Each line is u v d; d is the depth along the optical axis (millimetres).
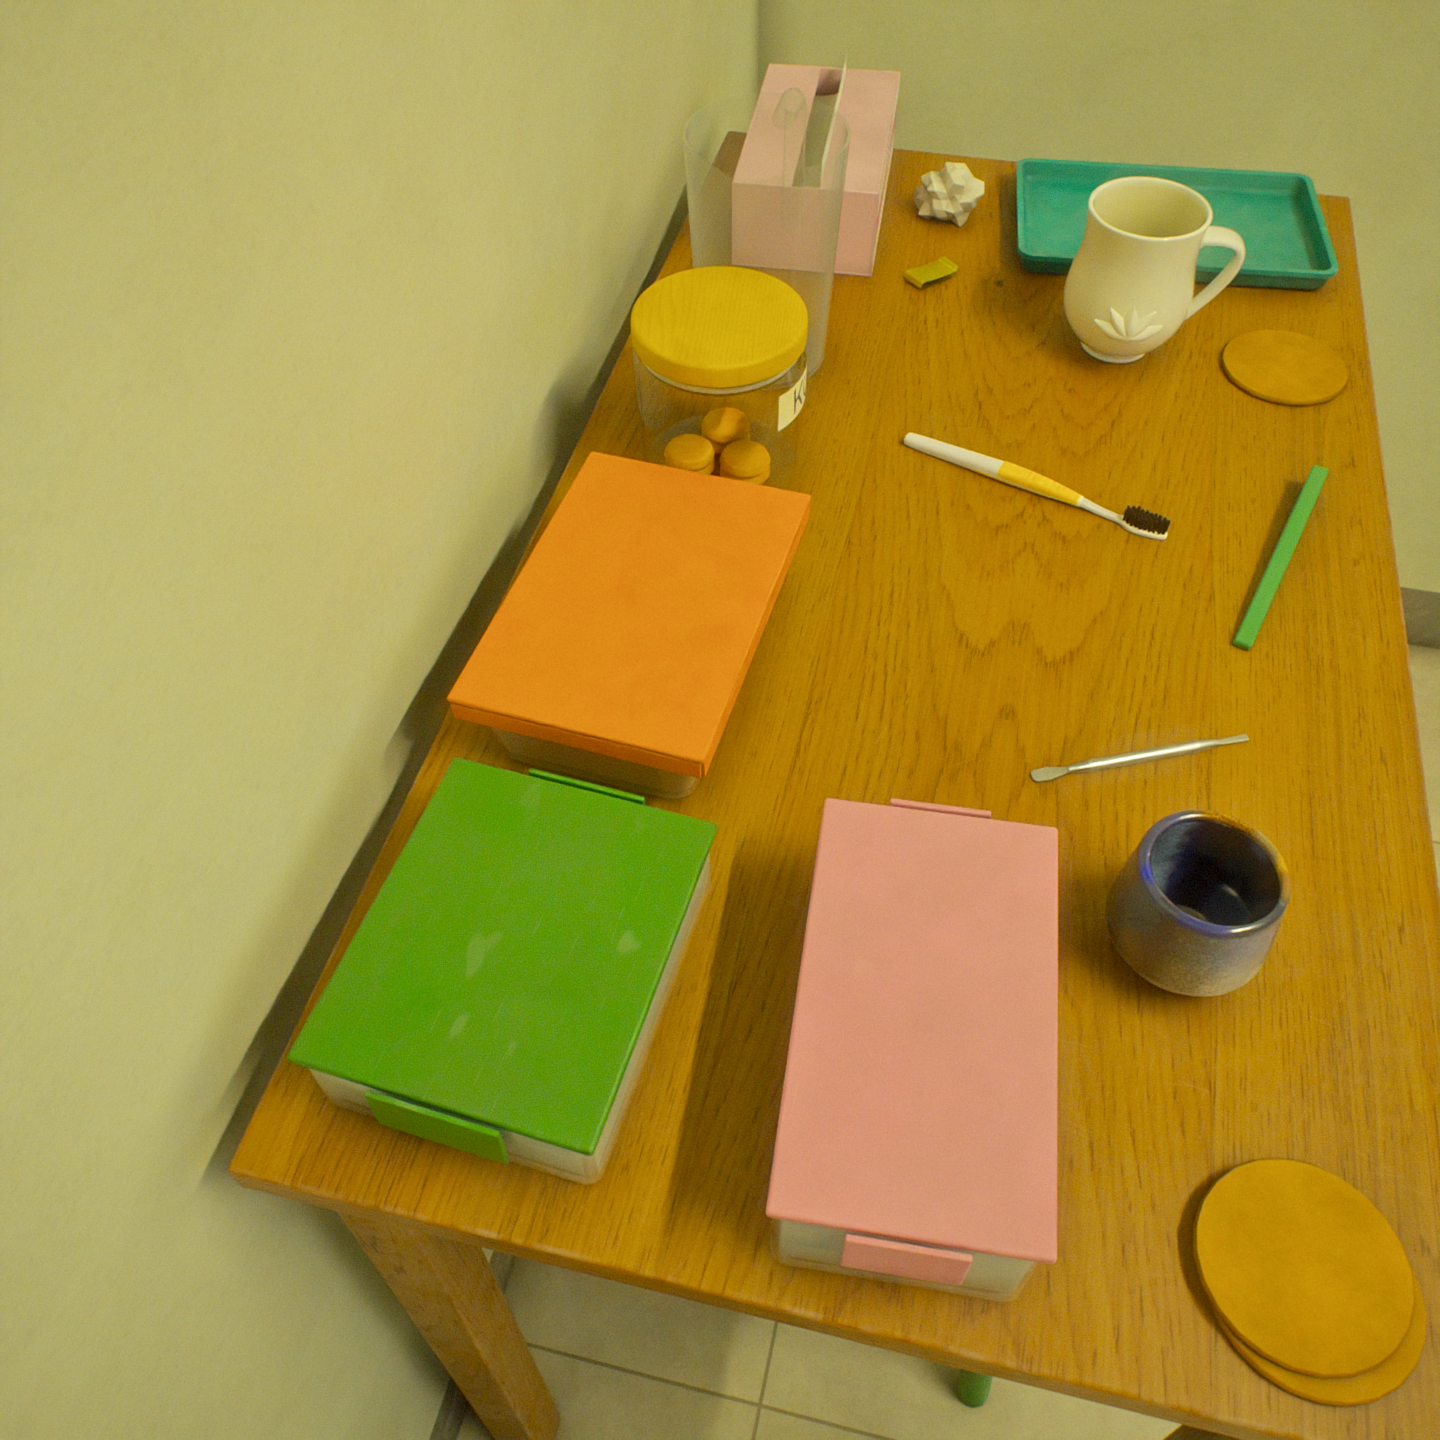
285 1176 584
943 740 739
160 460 488
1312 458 892
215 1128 624
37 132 398
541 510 942
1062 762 728
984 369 960
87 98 416
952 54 1338
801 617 801
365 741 714
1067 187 1116
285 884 650
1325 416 921
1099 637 788
